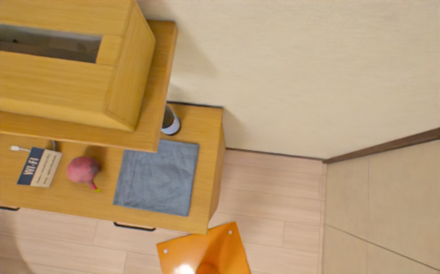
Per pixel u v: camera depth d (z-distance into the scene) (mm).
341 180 1173
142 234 1375
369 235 891
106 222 1399
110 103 236
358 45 337
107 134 303
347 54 360
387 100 500
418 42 315
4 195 644
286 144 1090
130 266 1345
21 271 1372
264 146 1212
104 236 1385
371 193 910
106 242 1378
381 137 779
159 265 1338
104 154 651
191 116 658
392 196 791
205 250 1329
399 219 746
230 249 1323
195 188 620
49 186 642
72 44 276
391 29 298
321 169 1392
